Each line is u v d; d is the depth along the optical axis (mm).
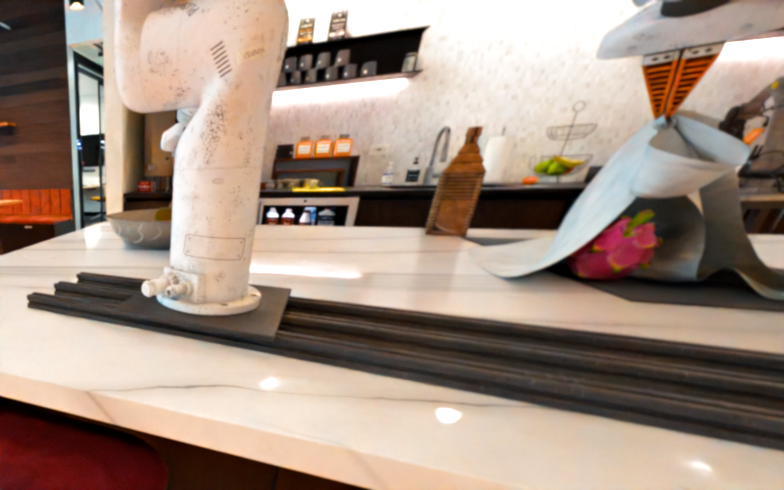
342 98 2779
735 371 319
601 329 416
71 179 5115
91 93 8506
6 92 5086
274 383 337
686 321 427
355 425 279
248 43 338
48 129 5013
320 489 593
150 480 529
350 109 2781
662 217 554
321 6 2660
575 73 2289
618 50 475
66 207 5187
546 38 2291
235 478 652
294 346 373
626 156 537
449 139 2413
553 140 2417
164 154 2944
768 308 447
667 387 299
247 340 400
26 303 572
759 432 244
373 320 443
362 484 262
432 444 258
